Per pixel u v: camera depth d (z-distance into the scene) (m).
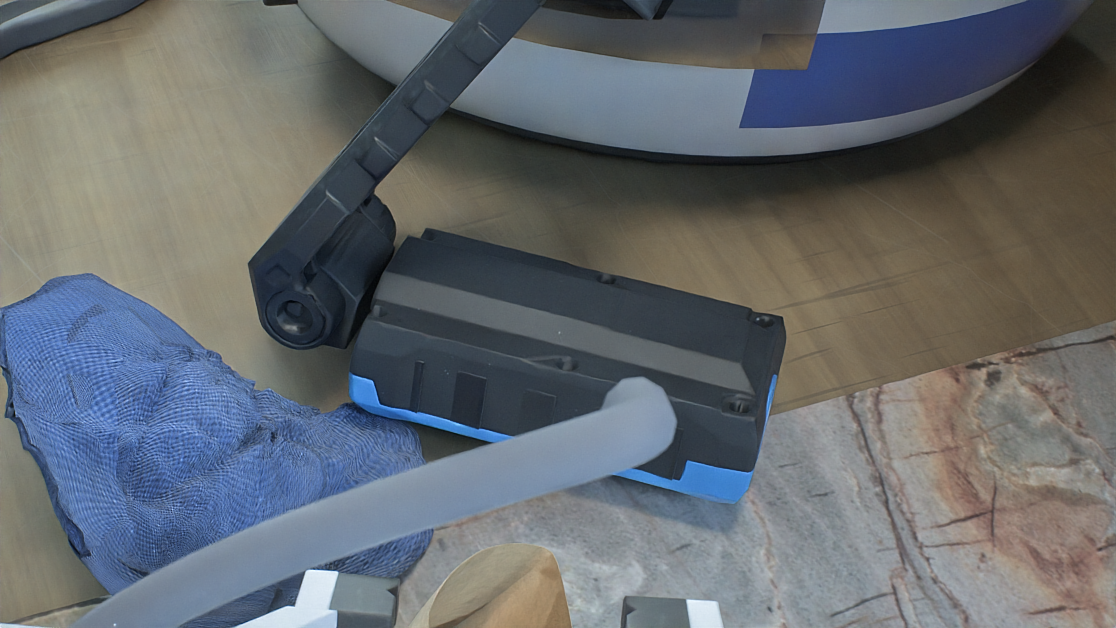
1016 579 0.501
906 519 0.513
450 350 0.493
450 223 0.587
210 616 0.461
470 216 0.590
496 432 0.502
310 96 0.627
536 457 0.130
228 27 0.651
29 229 0.573
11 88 0.621
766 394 0.499
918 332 0.566
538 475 0.130
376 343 0.497
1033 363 0.559
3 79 0.624
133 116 0.614
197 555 0.140
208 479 0.470
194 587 0.139
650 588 0.491
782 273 0.581
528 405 0.495
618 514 0.508
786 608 0.489
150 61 0.635
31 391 0.472
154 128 0.611
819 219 0.600
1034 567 0.504
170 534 0.466
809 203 0.605
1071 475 0.528
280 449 0.490
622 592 0.490
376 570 0.485
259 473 0.477
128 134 0.608
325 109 0.623
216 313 0.553
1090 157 0.632
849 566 0.501
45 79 0.625
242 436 0.479
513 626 0.444
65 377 0.482
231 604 0.465
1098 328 0.572
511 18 0.444
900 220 0.602
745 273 0.580
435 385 0.499
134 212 0.582
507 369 0.492
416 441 0.515
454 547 0.497
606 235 0.588
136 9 0.656
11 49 0.631
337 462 0.498
